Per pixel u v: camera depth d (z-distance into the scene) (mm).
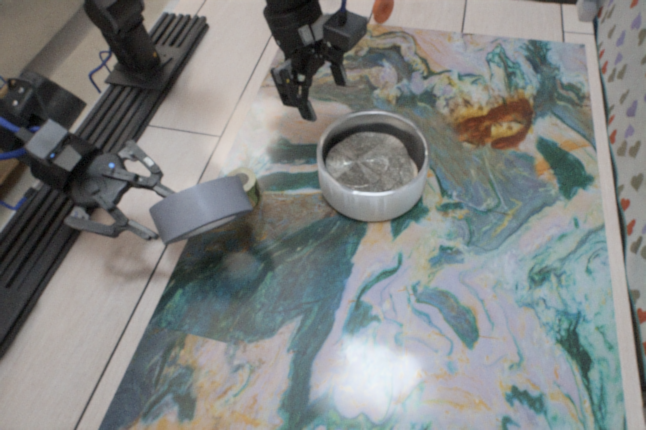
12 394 540
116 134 735
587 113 735
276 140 745
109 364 553
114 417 518
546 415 491
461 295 574
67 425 517
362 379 524
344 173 637
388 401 509
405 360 533
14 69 2288
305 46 551
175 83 843
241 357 547
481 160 694
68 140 456
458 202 654
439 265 599
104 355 560
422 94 784
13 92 488
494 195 657
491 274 588
